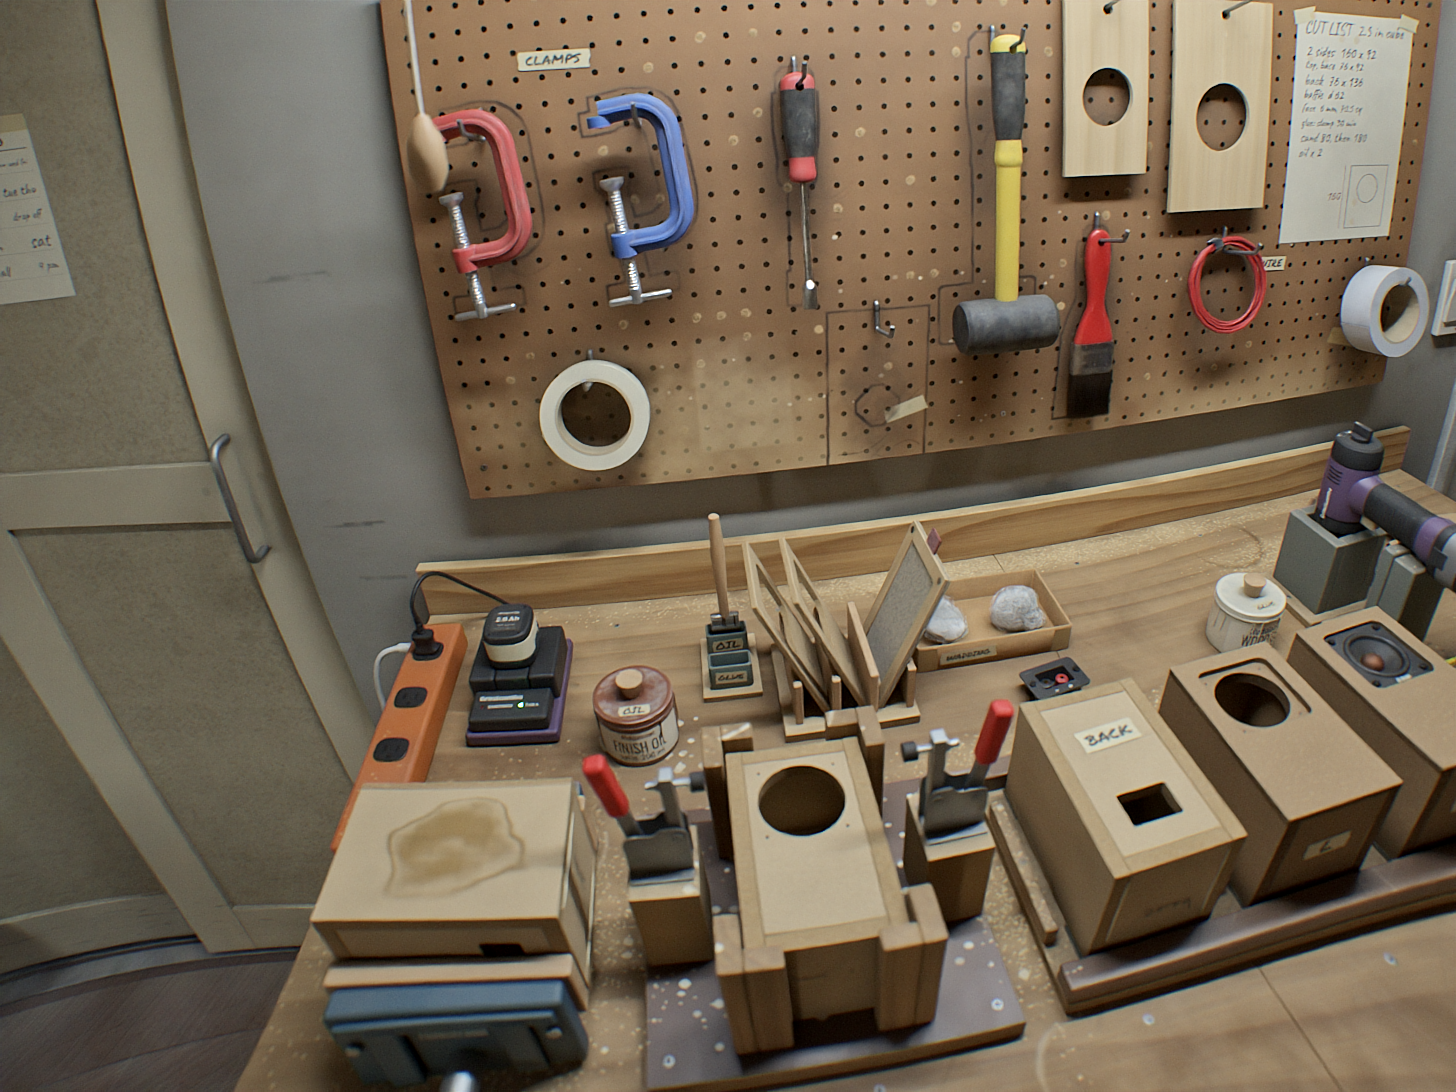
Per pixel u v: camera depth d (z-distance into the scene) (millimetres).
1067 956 428
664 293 716
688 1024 399
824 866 421
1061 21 722
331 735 951
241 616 879
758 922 385
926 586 668
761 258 763
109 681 890
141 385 766
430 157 387
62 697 882
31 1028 1031
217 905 1057
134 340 748
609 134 705
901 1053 379
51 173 676
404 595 866
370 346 765
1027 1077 368
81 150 675
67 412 761
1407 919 424
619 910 496
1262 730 472
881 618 734
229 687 914
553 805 454
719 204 740
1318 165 809
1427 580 602
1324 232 839
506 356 761
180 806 981
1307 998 389
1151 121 767
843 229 764
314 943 452
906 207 765
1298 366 897
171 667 894
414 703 661
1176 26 726
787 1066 373
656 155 717
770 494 880
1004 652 737
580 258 739
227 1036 995
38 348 733
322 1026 402
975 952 435
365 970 366
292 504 810
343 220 720
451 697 717
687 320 773
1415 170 831
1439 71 819
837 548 881
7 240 689
